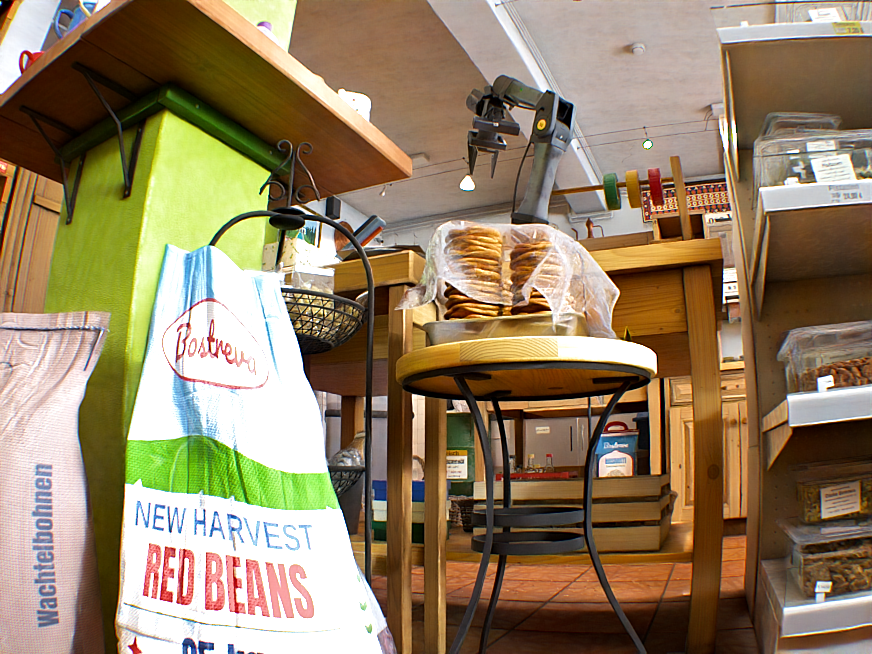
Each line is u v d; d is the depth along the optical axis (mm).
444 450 1242
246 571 528
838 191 781
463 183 5089
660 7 3234
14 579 525
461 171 5686
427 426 1244
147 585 524
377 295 1229
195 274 672
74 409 636
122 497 878
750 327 1297
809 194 806
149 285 972
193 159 1080
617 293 1220
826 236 933
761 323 1225
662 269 1185
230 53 926
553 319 786
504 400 1073
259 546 539
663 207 5652
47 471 593
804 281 1191
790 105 1080
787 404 778
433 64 4031
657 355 1392
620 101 4374
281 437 599
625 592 1705
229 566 529
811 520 859
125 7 763
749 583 1317
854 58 868
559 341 721
